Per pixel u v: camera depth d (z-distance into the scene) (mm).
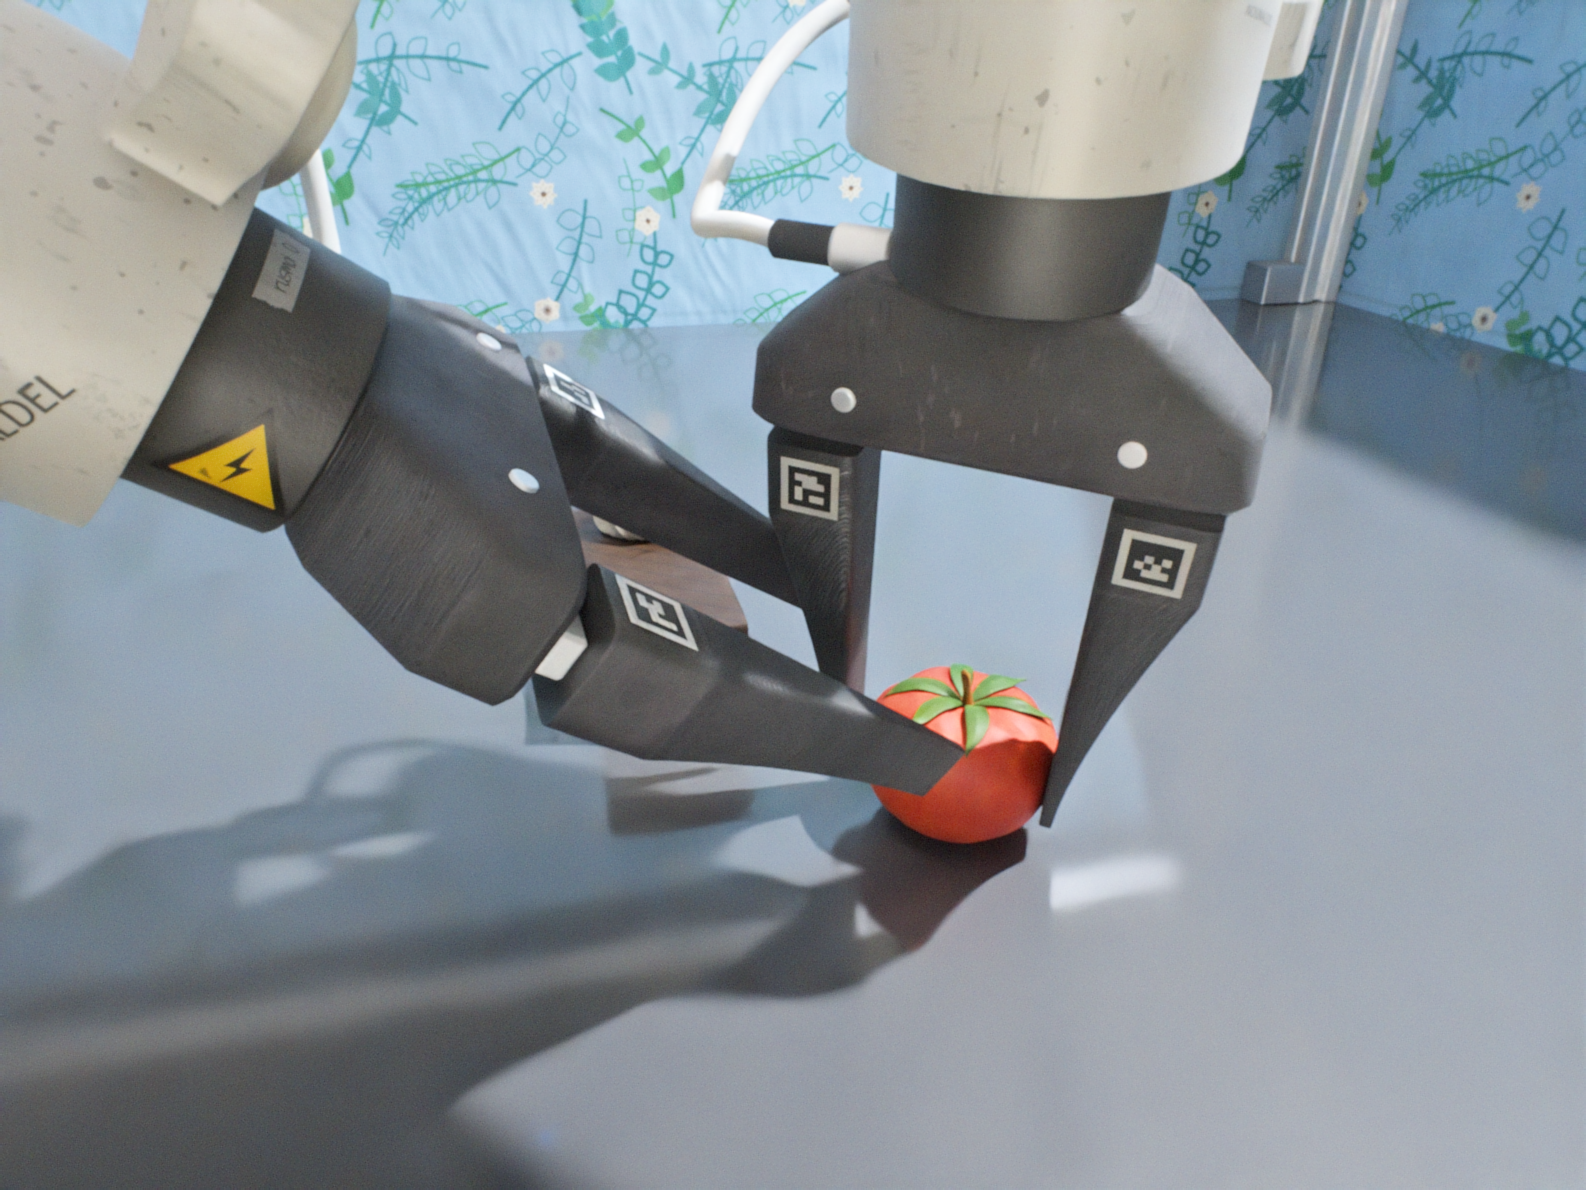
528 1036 258
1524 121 842
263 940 286
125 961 280
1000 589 477
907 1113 239
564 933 288
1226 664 418
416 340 214
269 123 140
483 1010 265
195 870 311
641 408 730
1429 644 433
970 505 569
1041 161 177
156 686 403
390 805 338
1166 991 271
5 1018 264
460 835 325
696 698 198
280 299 177
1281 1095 244
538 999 268
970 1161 229
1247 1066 251
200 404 173
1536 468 619
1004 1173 226
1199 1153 231
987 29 168
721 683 199
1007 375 222
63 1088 246
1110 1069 250
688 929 289
